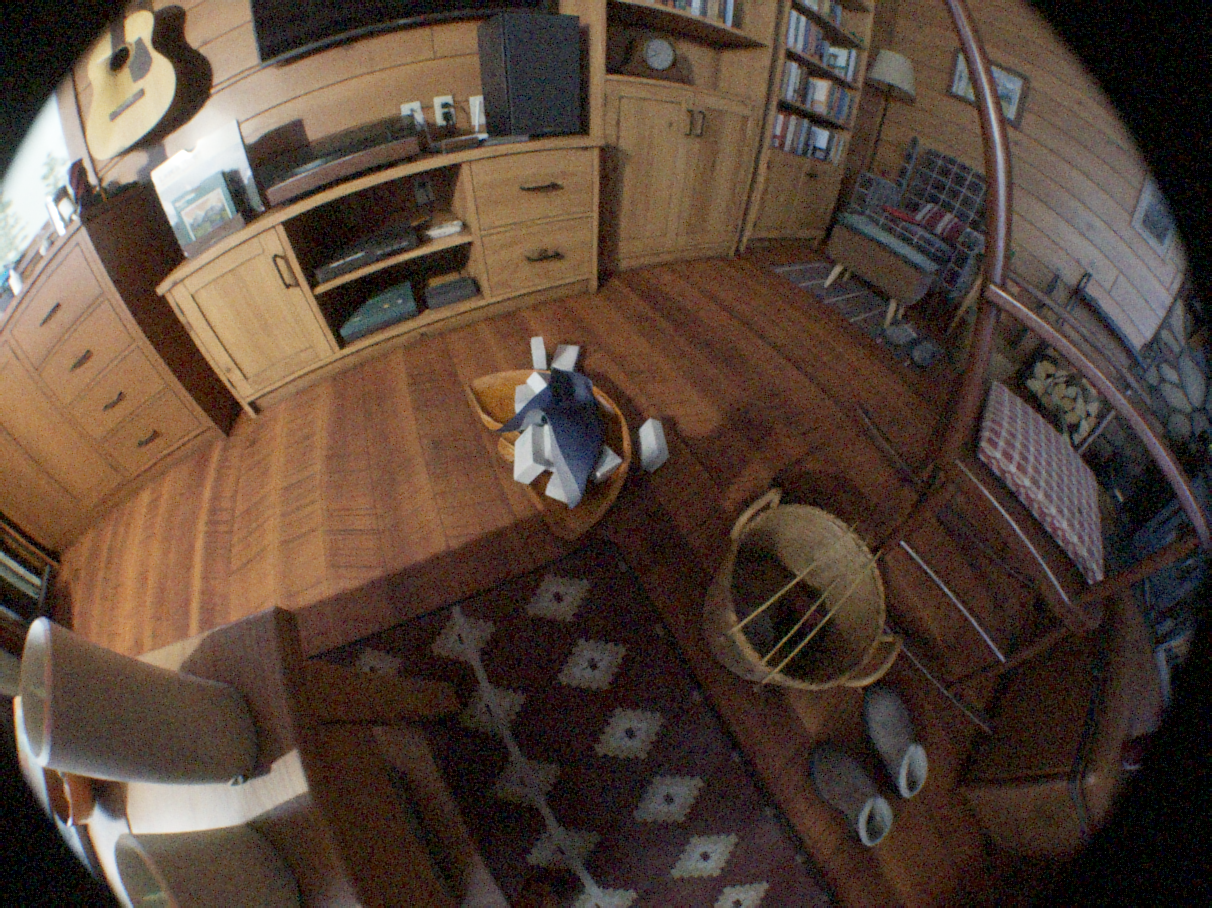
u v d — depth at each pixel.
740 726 0.486
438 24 0.574
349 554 0.680
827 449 0.846
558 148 0.806
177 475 0.796
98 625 0.409
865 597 0.460
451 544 0.704
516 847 0.363
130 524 0.658
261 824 0.091
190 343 0.729
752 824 0.366
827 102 1.005
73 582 0.446
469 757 0.458
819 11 0.561
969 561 0.612
